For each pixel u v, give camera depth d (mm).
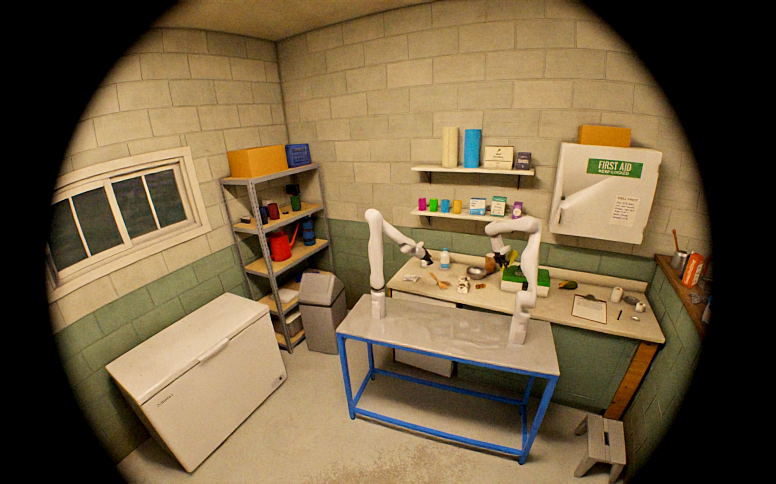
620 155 1638
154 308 2082
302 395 2528
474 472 1843
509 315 2075
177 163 2100
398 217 2813
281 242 2790
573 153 1767
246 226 2543
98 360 1731
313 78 2602
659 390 1530
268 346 2399
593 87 1706
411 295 2381
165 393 1637
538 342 1668
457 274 2503
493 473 1822
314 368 2818
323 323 2804
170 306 2194
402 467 1917
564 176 1849
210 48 2071
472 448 2003
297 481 1848
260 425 2257
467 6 1830
